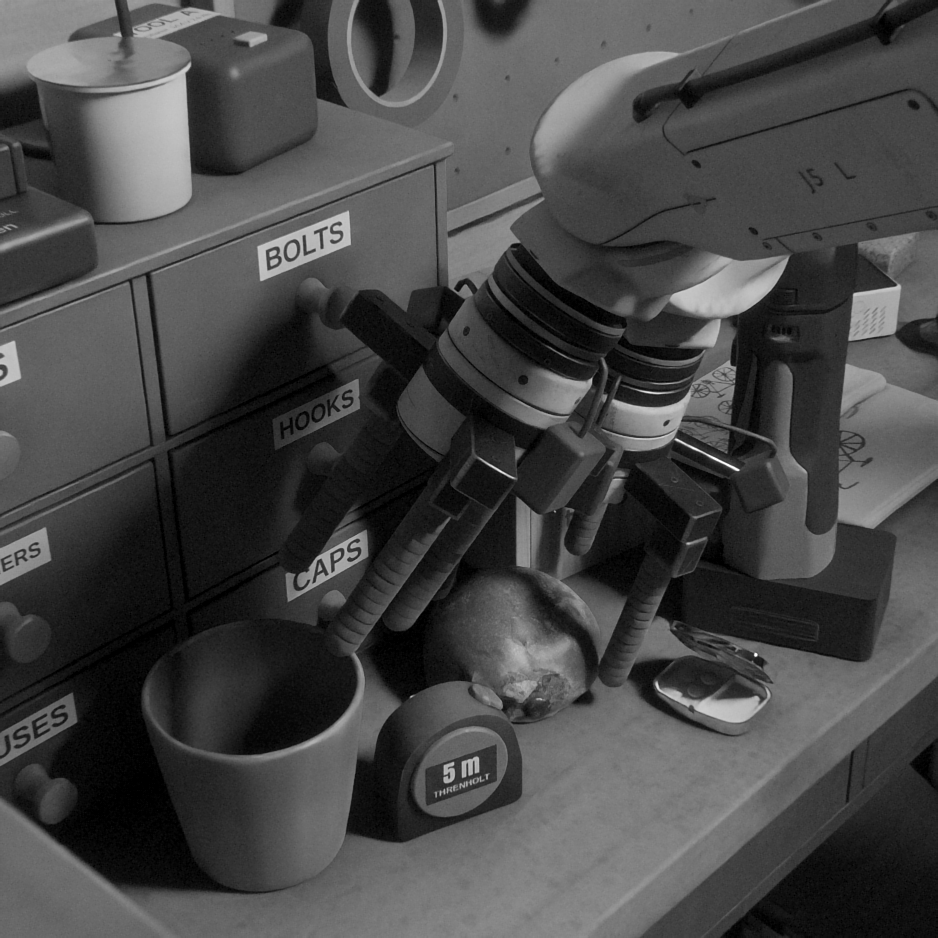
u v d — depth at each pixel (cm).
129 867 86.3
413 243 91.7
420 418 76.7
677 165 66.7
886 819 184.0
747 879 100.6
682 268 73.1
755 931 162.8
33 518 79.1
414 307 85.3
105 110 78.6
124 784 89.4
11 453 73.8
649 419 87.8
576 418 83.2
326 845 84.5
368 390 80.3
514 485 77.0
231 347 84.5
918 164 57.2
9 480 77.3
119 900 21.5
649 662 100.1
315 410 90.4
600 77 74.6
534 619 95.0
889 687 99.4
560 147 72.8
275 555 92.1
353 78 102.4
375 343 79.5
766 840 100.8
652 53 74.3
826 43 57.2
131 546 84.1
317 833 83.3
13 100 95.5
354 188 86.7
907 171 57.9
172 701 85.5
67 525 80.7
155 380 81.8
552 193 71.8
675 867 86.8
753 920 163.2
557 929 82.3
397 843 87.5
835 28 59.6
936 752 186.6
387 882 85.1
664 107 67.1
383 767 86.9
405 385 79.5
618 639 93.5
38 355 76.2
